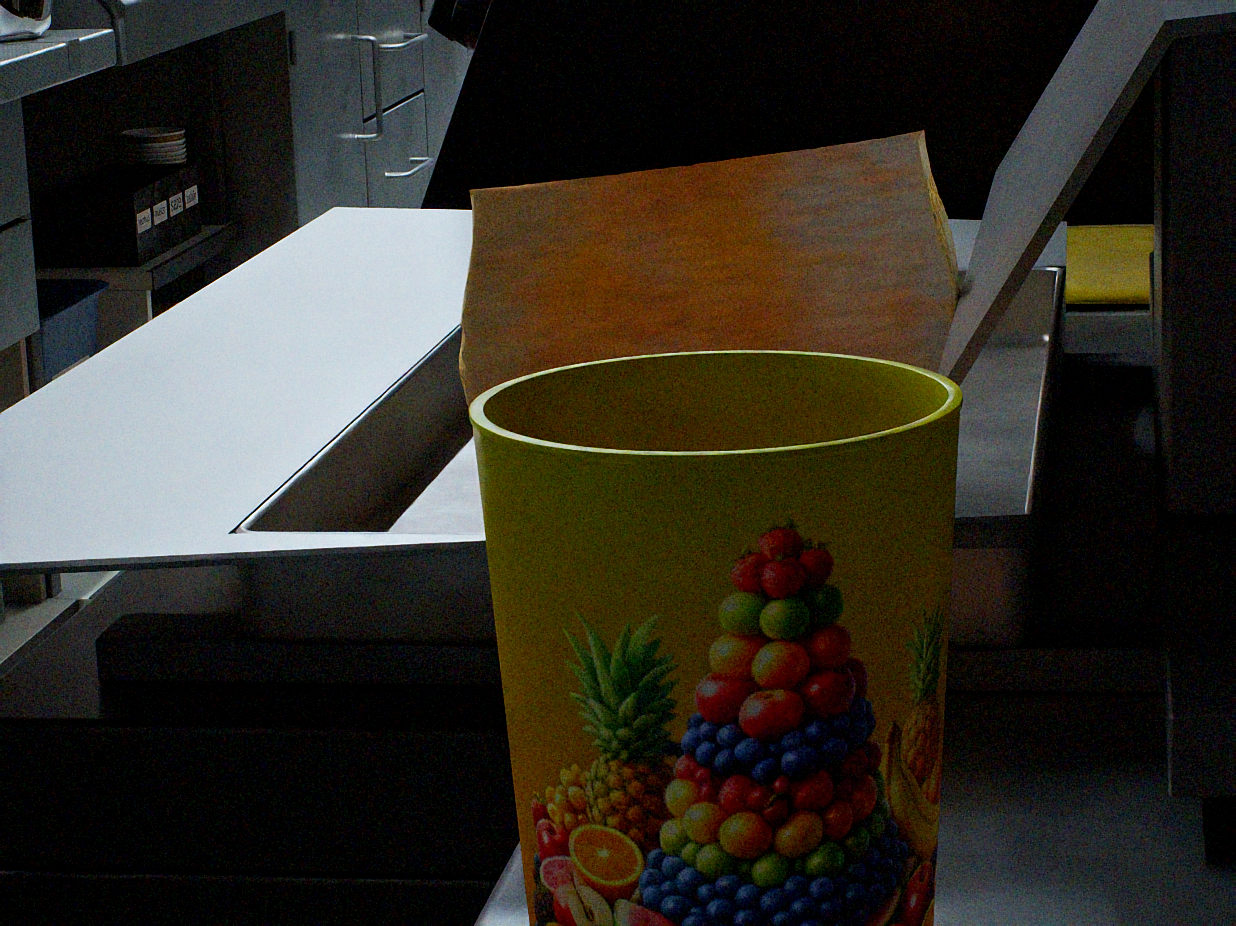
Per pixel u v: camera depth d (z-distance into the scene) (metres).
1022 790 0.687
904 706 0.491
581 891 0.497
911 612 0.487
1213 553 0.761
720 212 0.866
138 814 0.767
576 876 0.497
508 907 0.629
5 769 0.769
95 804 0.768
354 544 0.742
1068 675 0.752
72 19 3.258
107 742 0.763
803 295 0.861
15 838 0.773
